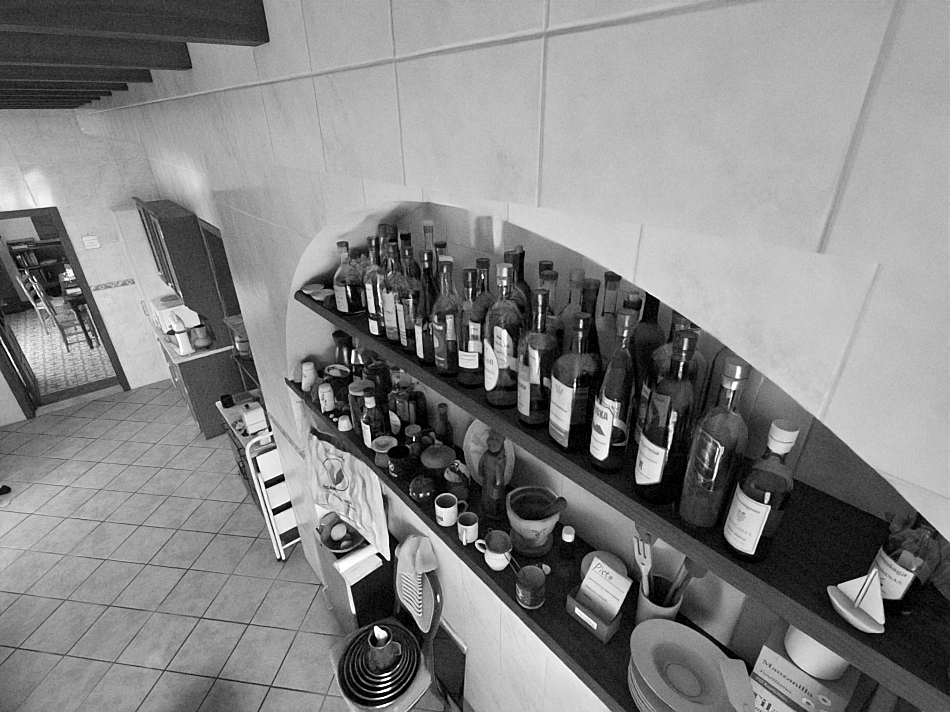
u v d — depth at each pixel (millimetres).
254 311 2359
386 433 1867
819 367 513
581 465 902
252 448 3157
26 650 2898
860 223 294
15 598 3216
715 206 356
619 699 1006
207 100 1232
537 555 1327
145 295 5058
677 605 1054
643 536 1105
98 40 1113
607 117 400
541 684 1867
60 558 3505
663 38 347
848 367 492
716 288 571
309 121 824
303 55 768
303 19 733
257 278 2128
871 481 766
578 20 393
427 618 2229
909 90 260
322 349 2269
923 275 426
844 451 783
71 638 2959
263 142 1021
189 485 4182
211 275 4281
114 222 4907
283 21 784
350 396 2119
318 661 2806
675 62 346
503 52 462
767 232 335
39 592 3253
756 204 334
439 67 536
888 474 494
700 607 1123
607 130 404
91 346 6726
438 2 507
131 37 767
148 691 2676
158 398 5506
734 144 333
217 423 4783
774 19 295
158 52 1187
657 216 393
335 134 768
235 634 2963
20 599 3208
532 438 982
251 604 3144
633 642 1007
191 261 4143
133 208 4830
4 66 1414
